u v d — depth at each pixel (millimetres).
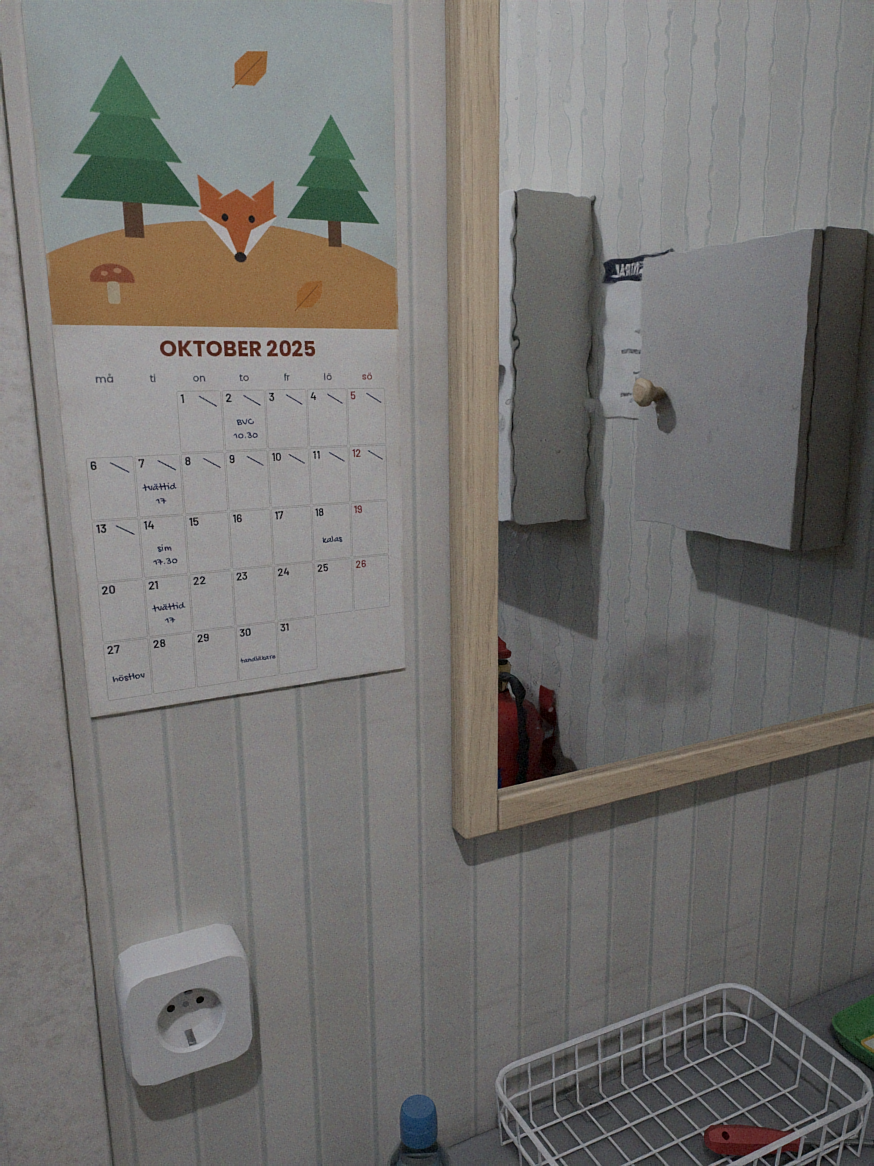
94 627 558
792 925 906
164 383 550
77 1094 599
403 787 679
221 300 555
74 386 528
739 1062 835
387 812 677
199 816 613
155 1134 643
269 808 635
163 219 533
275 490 592
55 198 507
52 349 522
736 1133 723
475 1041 755
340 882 671
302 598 614
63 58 496
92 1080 602
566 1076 779
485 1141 752
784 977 916
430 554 653
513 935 752
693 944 849
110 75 507
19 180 500
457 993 738
